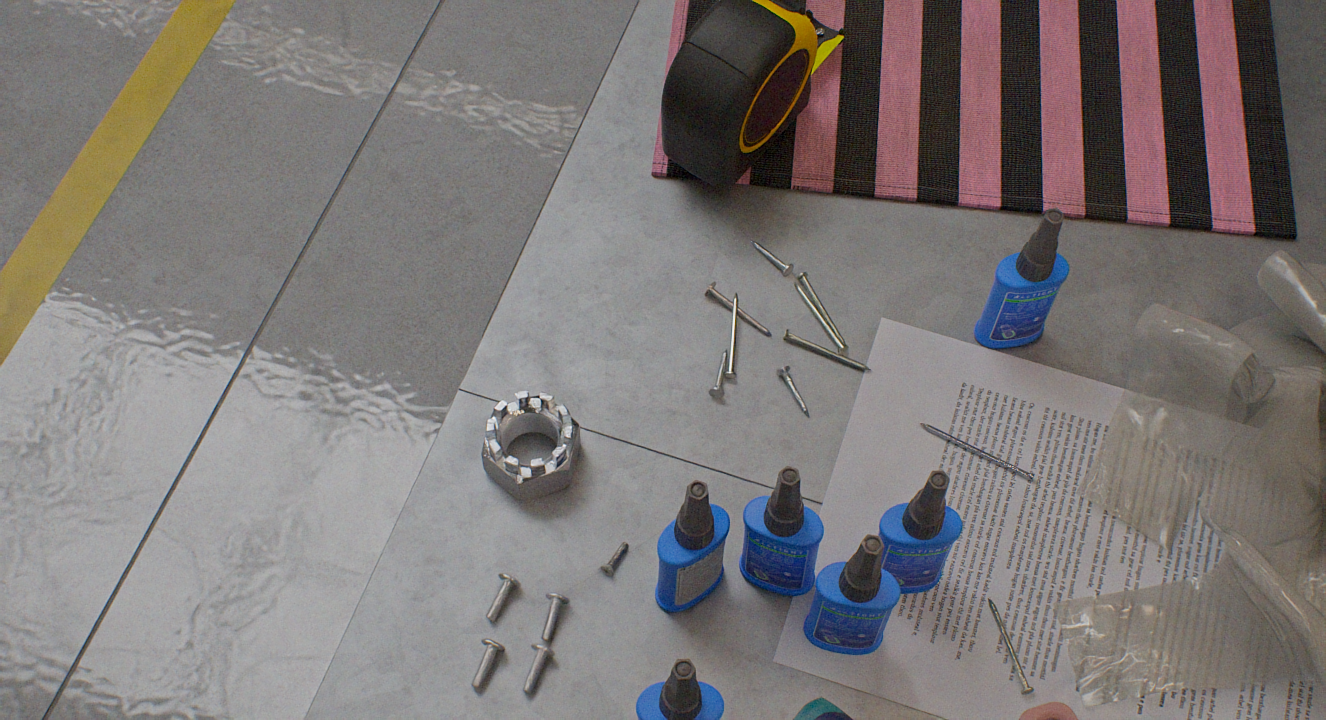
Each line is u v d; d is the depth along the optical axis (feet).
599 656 2.513
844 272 2.896
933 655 2.522
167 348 6.194
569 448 2.614
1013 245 2.933
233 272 6.380
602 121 3.064
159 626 5.612
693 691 2.184
